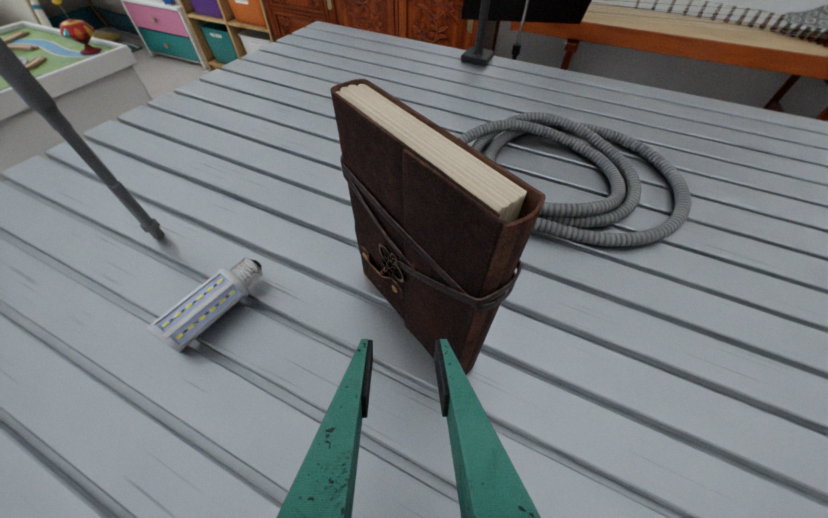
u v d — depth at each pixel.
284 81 0.655
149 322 0.336
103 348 0.305
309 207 0.429
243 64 0.701
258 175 0.468
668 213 0.439
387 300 0.341
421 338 0.304
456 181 0.158
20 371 0.291
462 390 0.122
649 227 0.417
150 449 0.255
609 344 0.323
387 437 0.264
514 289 0.354
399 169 0.187
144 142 0.514
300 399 0.292
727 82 1.695
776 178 0.486
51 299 0.337
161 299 0.339
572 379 0.295
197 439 0.271
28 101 0.257
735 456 0.262
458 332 0.228
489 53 0.733
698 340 0.321
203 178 0.462
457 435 0.106
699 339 0.322
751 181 0.480
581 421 0.273
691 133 0.560
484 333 0.231
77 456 0.252
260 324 0.323
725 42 1.295
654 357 0.310
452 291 0.194
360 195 0.250
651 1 1.593
